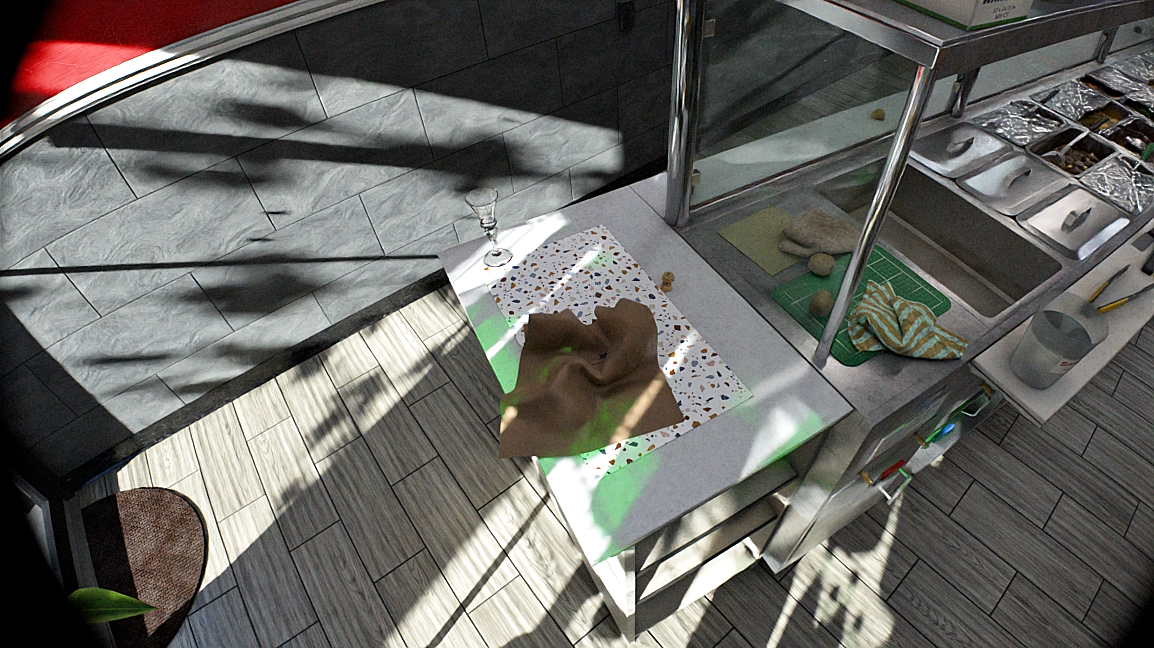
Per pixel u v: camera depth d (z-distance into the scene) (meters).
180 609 1.447
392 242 2.135
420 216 2.155
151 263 1.566
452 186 2.177
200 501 1.712
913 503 1.651
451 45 1.852
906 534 1.584
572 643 1.421
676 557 1.190
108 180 1.368
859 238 0.766
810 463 1.051
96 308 1.509
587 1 2.107
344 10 1.553
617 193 1.321
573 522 0.767
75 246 1.384
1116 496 1.592
